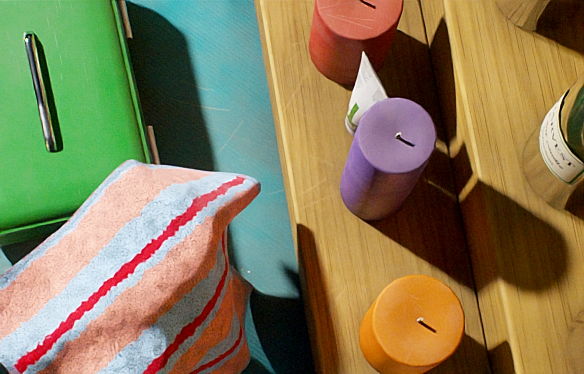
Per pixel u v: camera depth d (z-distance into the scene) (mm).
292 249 1009
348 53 898
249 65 1040
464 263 940
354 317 928
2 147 949
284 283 1003
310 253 937
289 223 1013
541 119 882
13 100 957
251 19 1049
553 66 891
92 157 950
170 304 848
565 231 866
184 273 848
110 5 979
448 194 951
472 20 896
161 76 1035
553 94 886
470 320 931
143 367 840
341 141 957
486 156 875
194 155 1022
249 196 900
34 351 824
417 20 979
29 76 962
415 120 806
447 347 826
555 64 891
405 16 980
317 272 935
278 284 1002
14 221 940
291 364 989
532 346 848
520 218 867
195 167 1020
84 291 844
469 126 880
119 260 849
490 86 886
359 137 803
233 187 896
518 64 890
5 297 840
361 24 871
